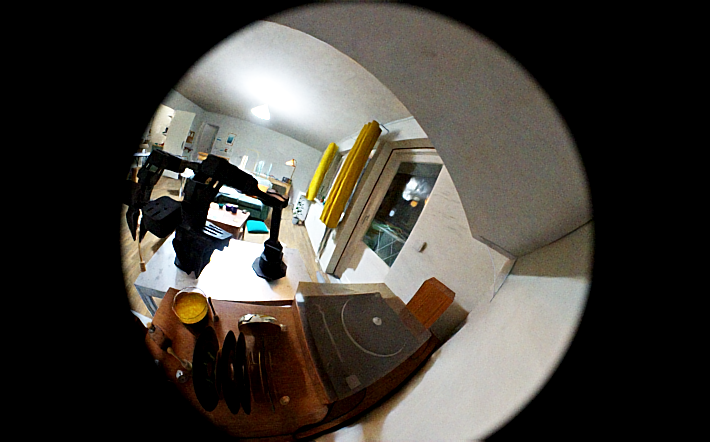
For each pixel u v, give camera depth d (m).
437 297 0.489
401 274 0.938
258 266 0.576
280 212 0.490
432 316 0.482
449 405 0.056
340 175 1.623
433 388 0.129
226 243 0.155
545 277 0.063
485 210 0.193
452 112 0.067
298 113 1.889
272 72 0.684
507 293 0.187
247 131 2.853
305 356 0.251
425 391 0.137
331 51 0.450
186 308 0.100
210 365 0.092
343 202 1.618
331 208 1.609
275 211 0.485
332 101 1.326
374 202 1.723
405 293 0.869
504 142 0.053
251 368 0.160
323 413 0.133
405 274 0.912
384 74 0.059
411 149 1.297
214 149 2.416
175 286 0.175
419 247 0.854
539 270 0.087
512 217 0.133
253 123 2.794
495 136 0.056
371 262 1.527
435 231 0.799
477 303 0.483
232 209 1.228
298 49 0.391
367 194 1.699
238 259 0.532
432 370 0.232
